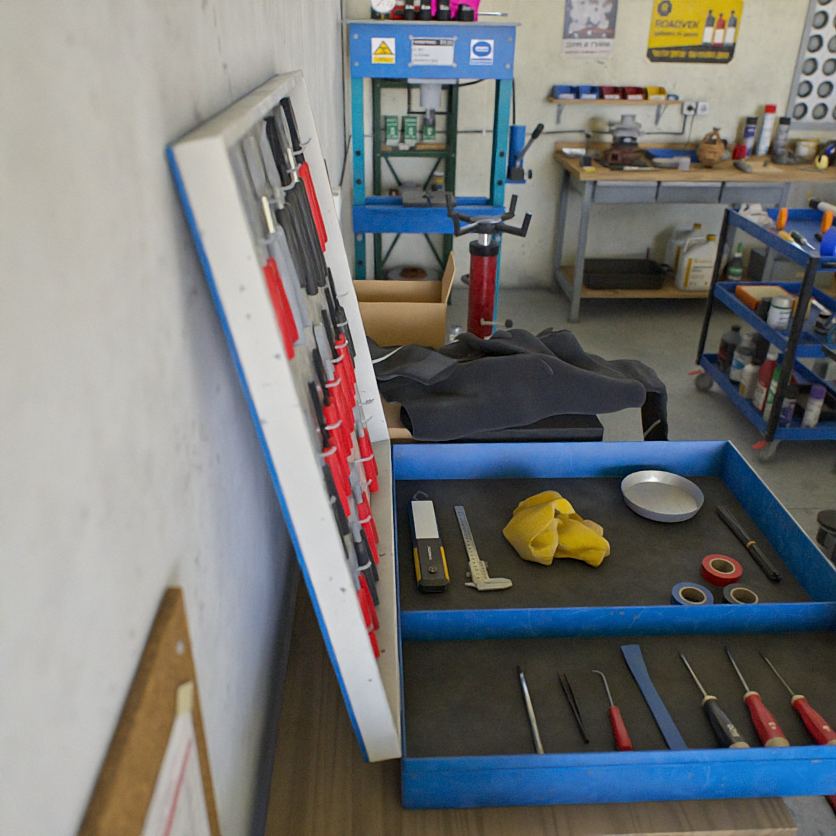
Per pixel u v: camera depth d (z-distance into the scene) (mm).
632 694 1065
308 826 892
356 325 1384
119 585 461
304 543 730
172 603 541
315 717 1030
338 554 738
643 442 1534
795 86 4657
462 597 1236
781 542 1338
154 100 543
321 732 1009
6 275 324
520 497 1494
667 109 4691
